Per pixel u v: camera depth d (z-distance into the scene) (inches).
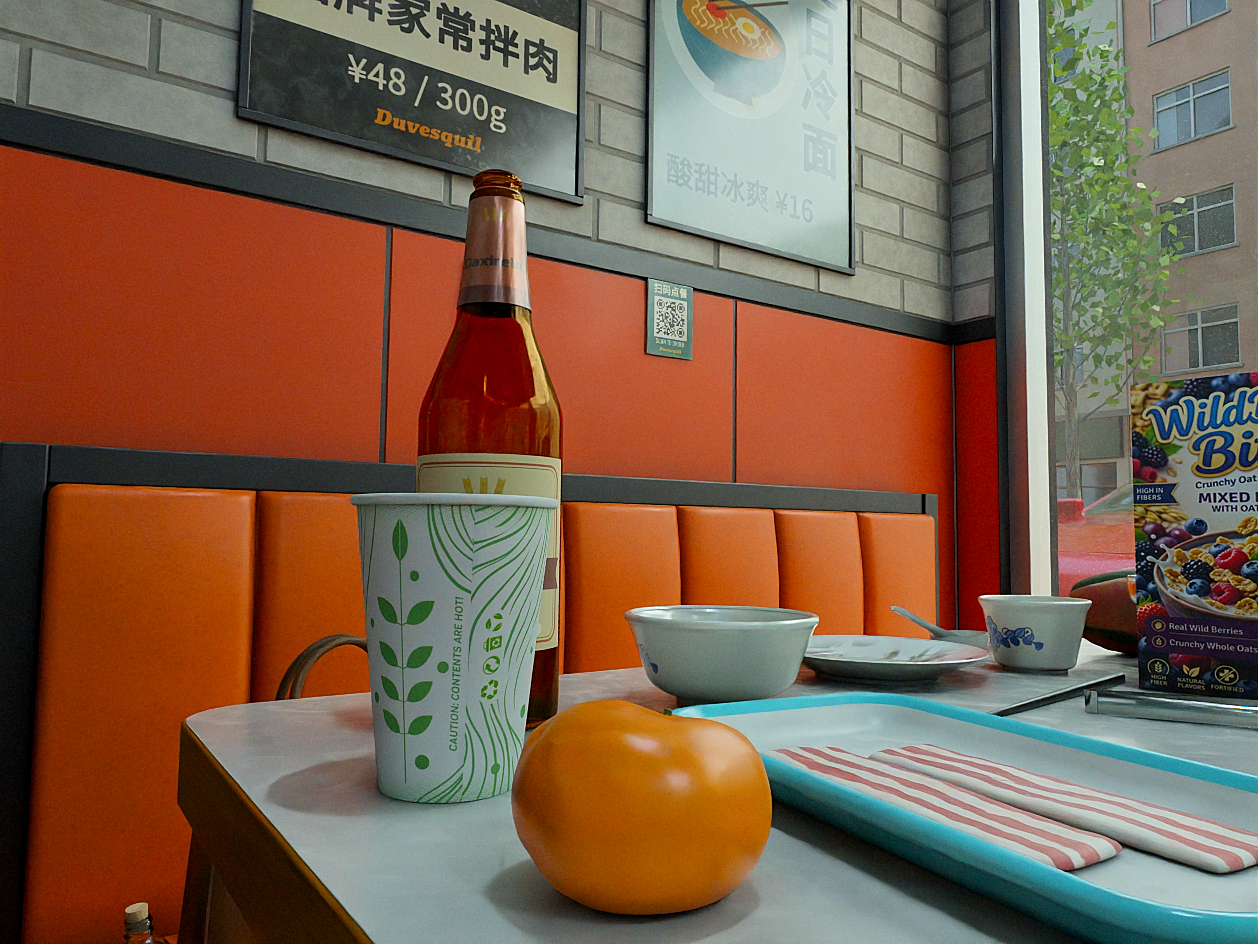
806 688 22.22
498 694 12.72
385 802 12.45
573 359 51.87
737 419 58.92
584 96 52.81
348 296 44.52
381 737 12.77
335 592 39.18
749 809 8.84
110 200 38.77
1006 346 70.09
